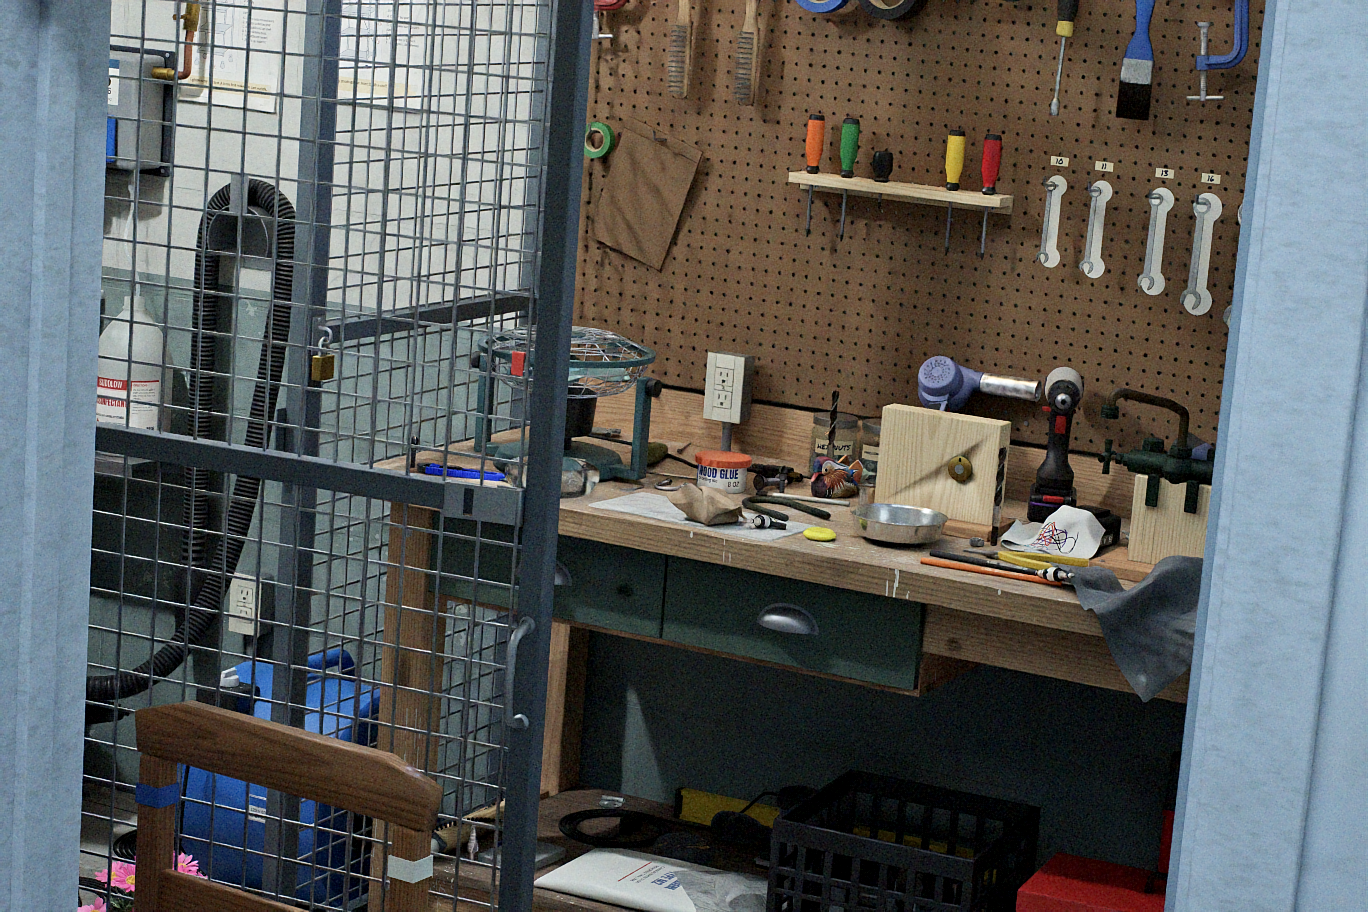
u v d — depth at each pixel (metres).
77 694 2.247
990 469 4.490
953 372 4.754
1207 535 1.825
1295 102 1.597
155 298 5.619
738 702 5.141
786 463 4.985
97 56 2.150
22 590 2.164
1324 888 1.663
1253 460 1.635
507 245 5.079
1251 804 1.663
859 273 4.895
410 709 4.740
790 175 4.863
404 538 3.500
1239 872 1.672
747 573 4.423
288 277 5.370
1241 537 1.645
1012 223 4.756
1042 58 4.694
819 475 4.711
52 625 2.189
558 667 5.182
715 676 5.156
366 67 4.611
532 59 5.060
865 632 4.344
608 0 5.005
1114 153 4.659
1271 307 1.619
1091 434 4.741
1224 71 4.558
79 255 2.167
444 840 4.805
